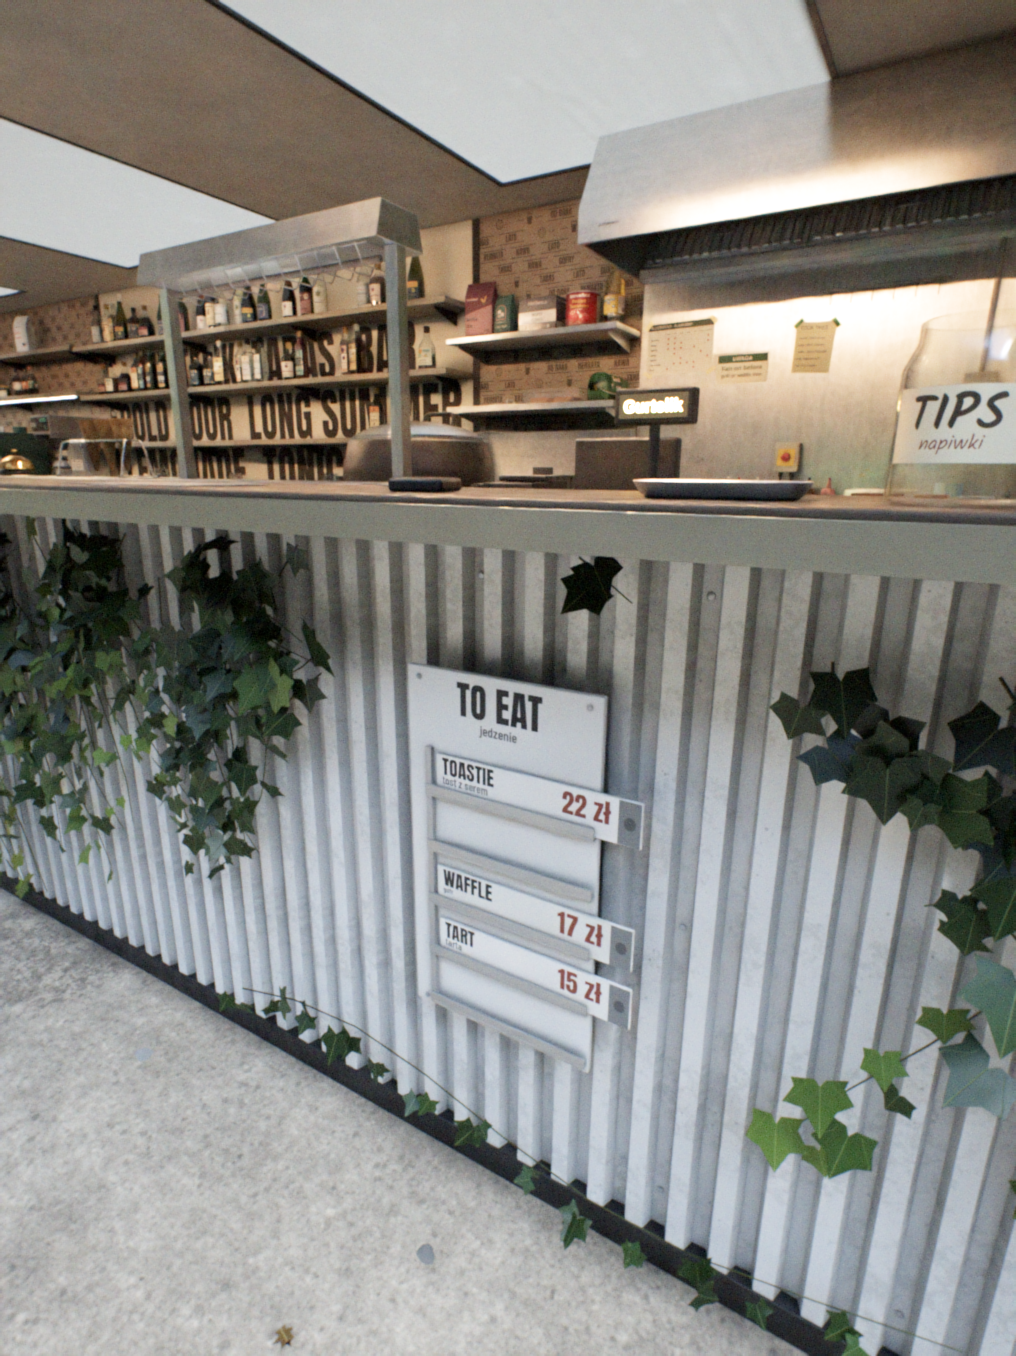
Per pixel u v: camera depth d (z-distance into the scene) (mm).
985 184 2528
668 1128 1016
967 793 635
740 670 792
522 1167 1157
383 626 1047
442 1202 1149
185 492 842
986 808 636
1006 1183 792
